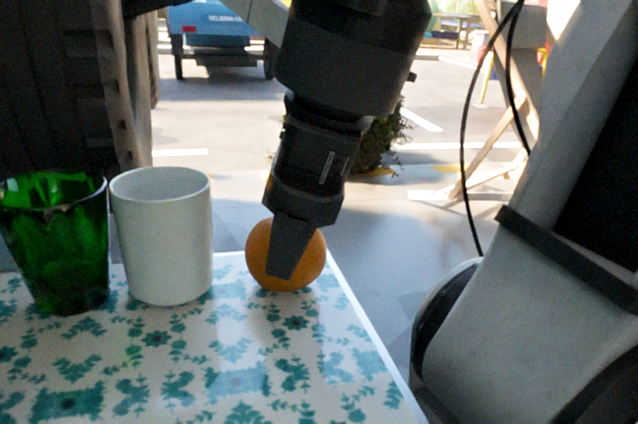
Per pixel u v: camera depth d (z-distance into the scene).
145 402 0.285
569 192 0.323
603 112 0.296
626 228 0.292
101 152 0.536
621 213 0.295
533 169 0.293
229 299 0.384
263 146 2.774
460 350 0.326
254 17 0.279
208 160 2.506
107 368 0.308
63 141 0.510
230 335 0.345
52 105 0.477
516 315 0.299
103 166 0.563
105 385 0.295
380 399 0.297
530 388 0.282
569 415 0.262
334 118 0.297
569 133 0.289
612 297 0.247
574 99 0.275
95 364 0.311
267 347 0.335
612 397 0.255
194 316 0.362
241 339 0.342
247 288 0.399
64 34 0.446
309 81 0.273
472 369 0.316
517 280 0.302
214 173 2.339
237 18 3.932
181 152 2.600
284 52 0.283
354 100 0.275
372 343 0.345
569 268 0.268
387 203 2.118
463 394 0.325
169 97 3.842
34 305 0.362
